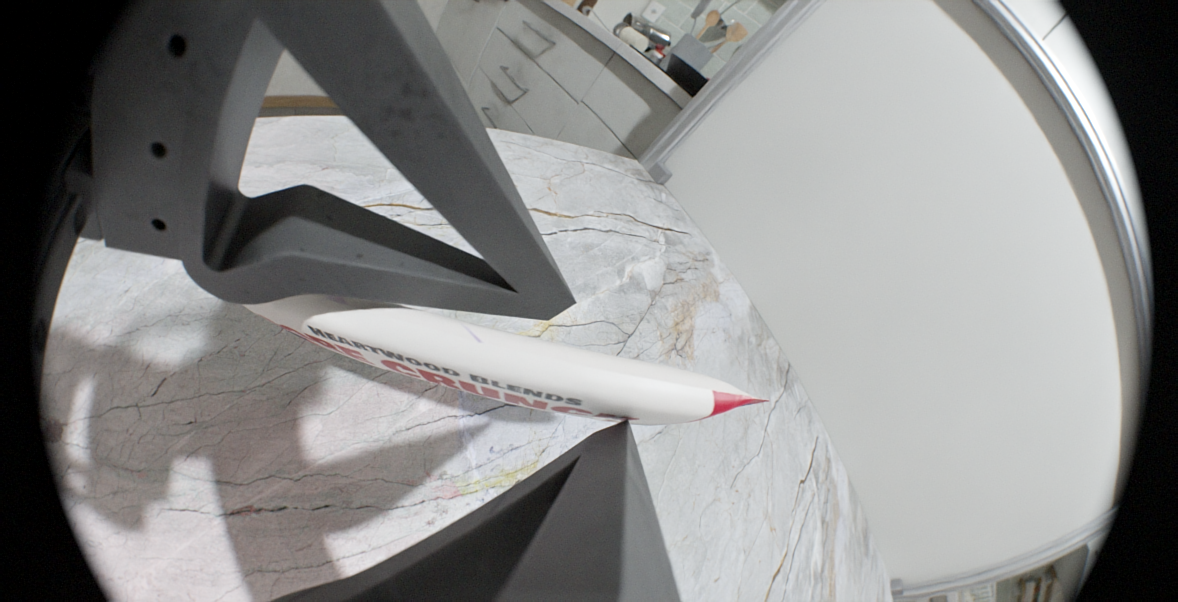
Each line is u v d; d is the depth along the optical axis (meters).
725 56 0.834
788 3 0.247
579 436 0.156
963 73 0.151
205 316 0.069
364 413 0.100
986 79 0.131
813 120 0.313
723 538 0.171
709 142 0.423
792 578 0.186
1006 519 0.174
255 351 0.081
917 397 0.300
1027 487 0.154
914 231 0.267
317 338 0.053
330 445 0.086
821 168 0.329
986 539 0.197
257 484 0.062
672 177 0.484
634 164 0.466
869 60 0.231
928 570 0.275
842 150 0.302
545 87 0.706
